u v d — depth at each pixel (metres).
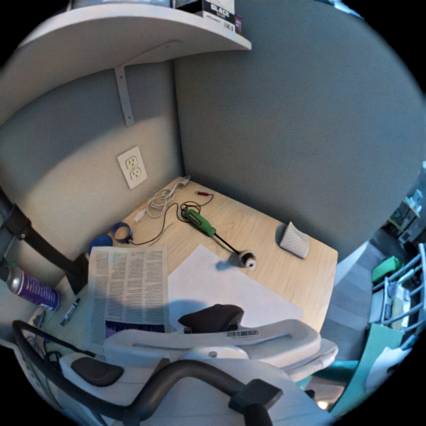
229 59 0.219
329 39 0.070
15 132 0.092
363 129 0.150
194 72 0.282
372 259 0.889
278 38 0.131
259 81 0.226
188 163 0.532
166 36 0.099
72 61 0.068
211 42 0.139
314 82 0.162
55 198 0.233
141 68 0.247
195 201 0.465
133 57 0.160
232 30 0.115
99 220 0.367
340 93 0.141
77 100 0.180
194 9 0.068
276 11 0.076
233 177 0.451
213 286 0.293
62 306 0.224
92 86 0.188
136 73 0.247
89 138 0.252
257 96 0.253
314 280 0.277
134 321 0.236
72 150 0.229
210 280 0.302
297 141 0.267
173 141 0.479
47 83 0.079
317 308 0.231
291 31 0.103
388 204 0.171
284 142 0.289
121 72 0.215
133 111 0.308
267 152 0.332
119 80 0.225
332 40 0.068
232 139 0.367
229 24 0.104
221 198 0.471
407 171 0.099
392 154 0.120
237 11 0.109
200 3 0.057
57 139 0.187
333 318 0.663
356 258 0.946
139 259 0.336
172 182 0.535
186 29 0.085
